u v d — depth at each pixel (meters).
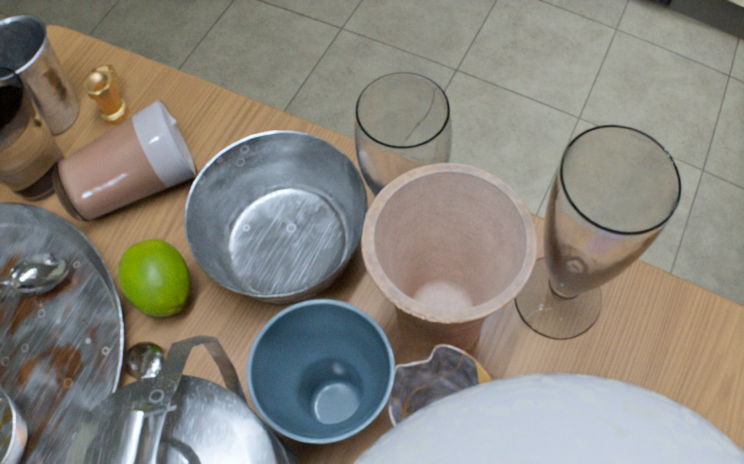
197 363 0.562
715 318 0.564
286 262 0.596
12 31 0.600
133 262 0.541
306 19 1.688
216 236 0.592
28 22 0.595
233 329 0.574
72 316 0.580
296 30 1.674
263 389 0.452
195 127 0.659
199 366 0.561
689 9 1.649
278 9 1.706
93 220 0.621
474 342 0.563
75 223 0.620
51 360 0.564
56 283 0.582
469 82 1.592
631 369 0.549
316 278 0.589
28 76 0.575
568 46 1.631
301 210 0.617
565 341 0.561
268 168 0.605
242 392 0.498
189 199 0.552
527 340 0.563
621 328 0.564
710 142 1.510
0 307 0.585
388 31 1.663
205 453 0.367
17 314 0.582
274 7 1.709
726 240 1.408
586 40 1.639
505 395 0.241
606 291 0.578
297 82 1.606
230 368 0.470
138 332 0.574
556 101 1.564
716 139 1.513
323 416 0.535
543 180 1.479
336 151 0.569
